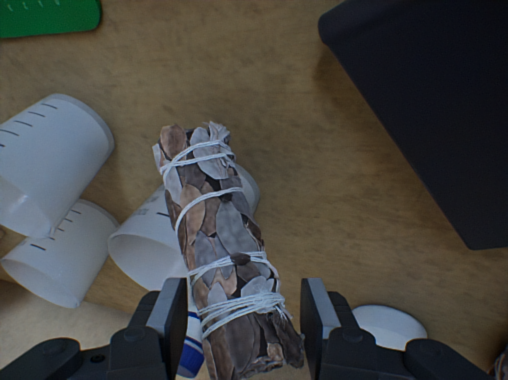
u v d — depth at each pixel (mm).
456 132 145
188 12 169
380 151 184
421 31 125
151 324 123
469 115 138
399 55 133
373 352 109
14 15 203
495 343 255
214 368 140
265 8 156
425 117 145
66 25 196
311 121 186
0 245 472
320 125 186
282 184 223
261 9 157
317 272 272
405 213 205
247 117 198
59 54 215
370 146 184
